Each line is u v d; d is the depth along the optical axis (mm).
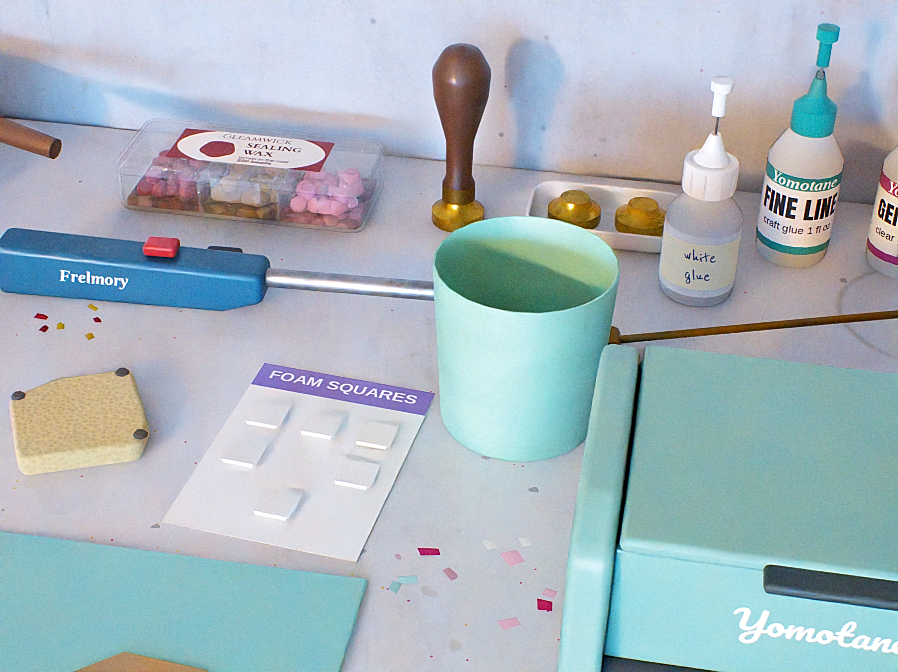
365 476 536
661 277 643
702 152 610
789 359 607
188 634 472
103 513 522
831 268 667
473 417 542
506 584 496
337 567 502
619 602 395
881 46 674
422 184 726
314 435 558
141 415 555
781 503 393
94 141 758
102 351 604
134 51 747
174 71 749
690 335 604
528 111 725
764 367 444
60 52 755
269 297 640
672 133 718
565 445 549
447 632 477
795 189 644
